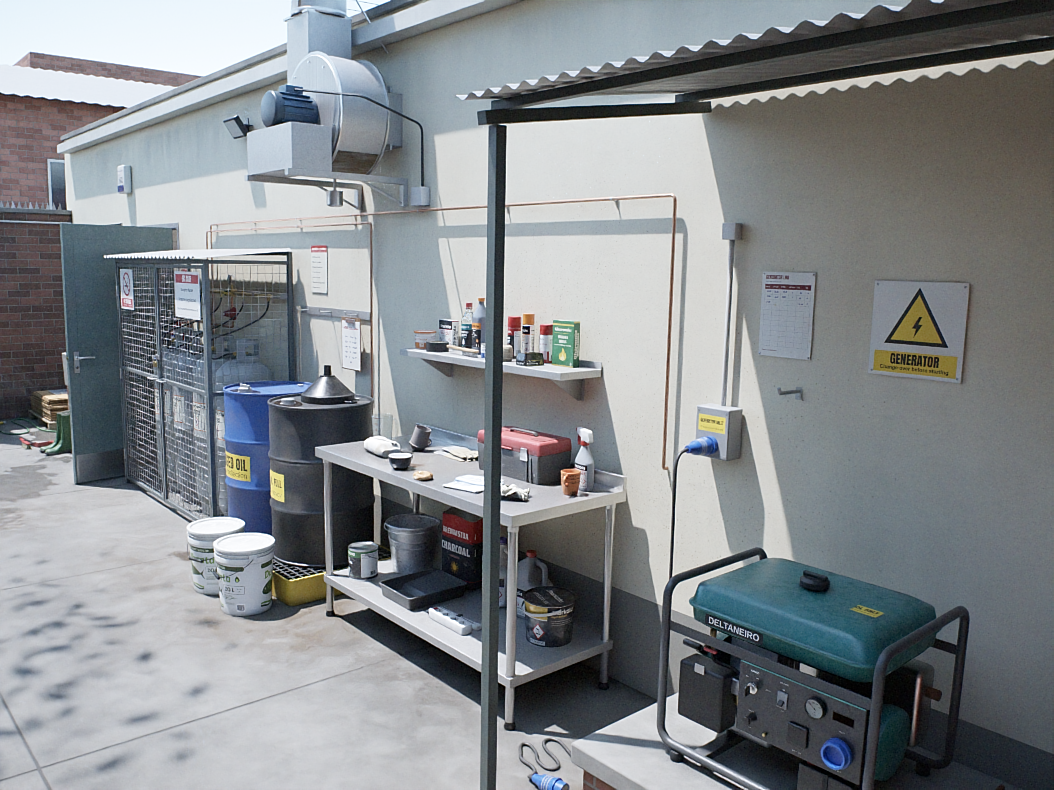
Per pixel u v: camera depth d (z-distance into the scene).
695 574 2.696
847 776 2.227
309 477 4.647
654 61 2.009
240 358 5.734
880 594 2.494
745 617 2.472
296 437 4.623
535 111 2.640
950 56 2.399
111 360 7.018
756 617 2.446
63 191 13.158
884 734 2.324
